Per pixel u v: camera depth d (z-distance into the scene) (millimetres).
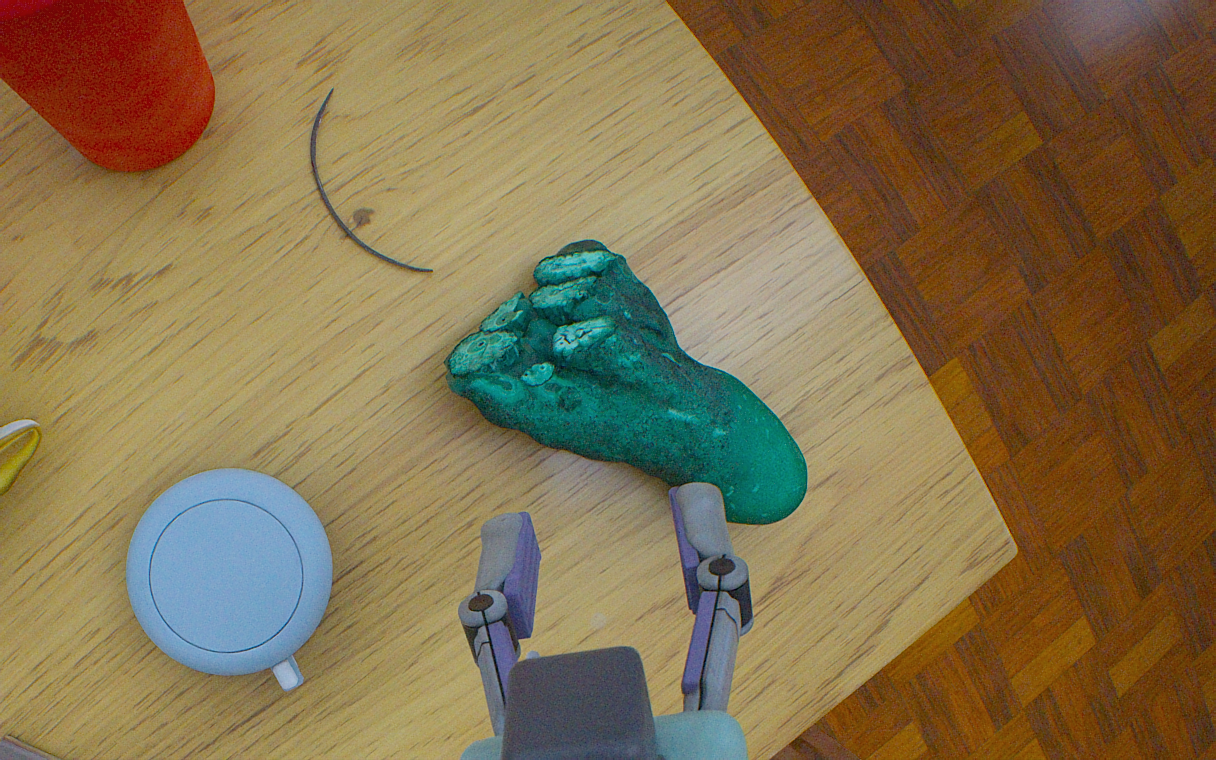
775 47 950
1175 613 1219
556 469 361
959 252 1042
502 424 320
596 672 166
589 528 369
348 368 344
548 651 383
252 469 353
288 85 308
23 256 319
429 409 351
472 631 239
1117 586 1199
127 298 328
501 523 260
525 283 338
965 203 1021
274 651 338
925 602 389
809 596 384
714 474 326
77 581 360
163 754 384
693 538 234
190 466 350
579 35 308
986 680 1227
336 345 341
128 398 340
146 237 322
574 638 382
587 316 309
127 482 350
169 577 327
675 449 316
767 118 980
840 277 343
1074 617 1208
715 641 208
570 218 331
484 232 331
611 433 313
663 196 330
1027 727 1255
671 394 307
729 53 952
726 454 321
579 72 313
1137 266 1052
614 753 154
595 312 309
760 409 323
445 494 361
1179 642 1235
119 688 374
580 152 323
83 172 311
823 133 988
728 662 209
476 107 315
